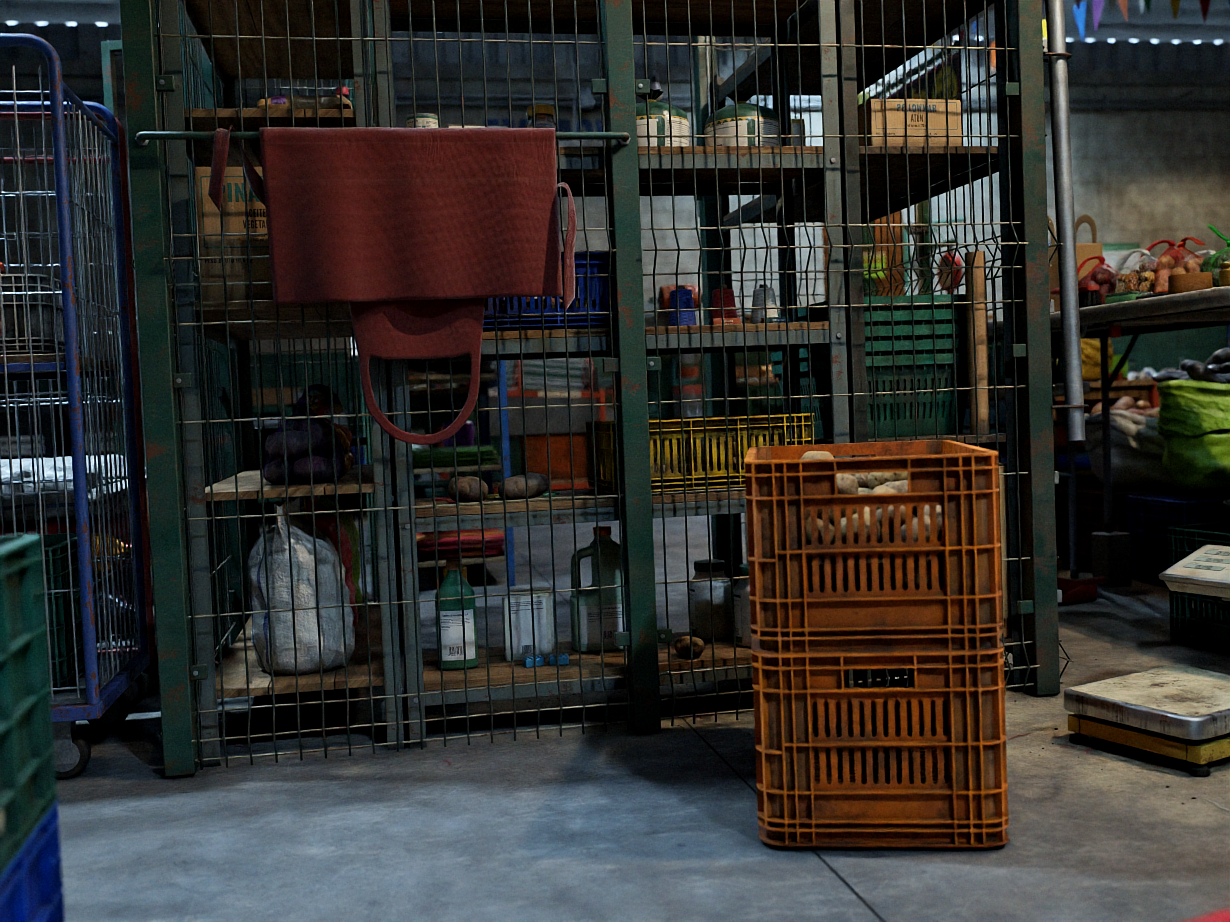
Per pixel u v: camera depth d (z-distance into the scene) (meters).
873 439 2.919
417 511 2.644
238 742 2.767
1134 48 10.295
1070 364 2.851
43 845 1.334
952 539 1.917
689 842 2.022
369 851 2.042
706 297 3.860
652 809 2.193
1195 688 2.445
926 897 1.763
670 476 2.776
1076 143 10.078
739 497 2.780
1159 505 4.355
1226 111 10.328
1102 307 3.298
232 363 3.586
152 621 3.089
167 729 2.494
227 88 3.545
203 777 2.506
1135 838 1.957
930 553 1.923
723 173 2.982
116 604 3.156
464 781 2.405
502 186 2.526
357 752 2.644
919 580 1.952
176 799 2.367
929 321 2.993
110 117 2.945
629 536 2.662
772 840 1.979
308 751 2.563
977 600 1.905
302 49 3.295
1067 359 2.856
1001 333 3.848
